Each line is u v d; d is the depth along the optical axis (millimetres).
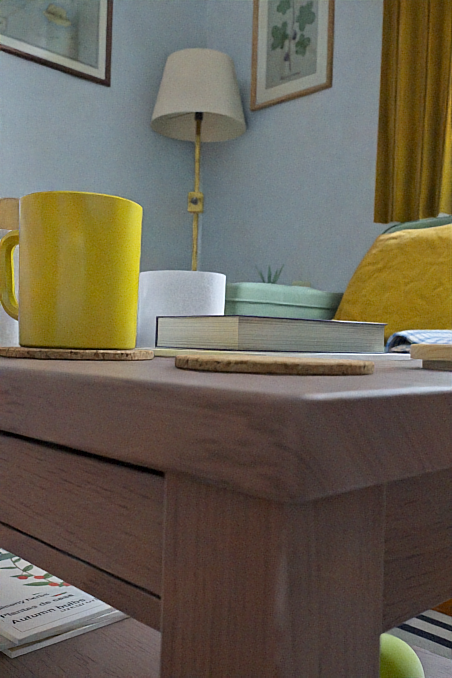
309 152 2631
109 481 305
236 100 2682
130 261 425
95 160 2675
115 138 2740
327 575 223
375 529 243
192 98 2590
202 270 3067
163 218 2924
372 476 205
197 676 233
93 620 691
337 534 227
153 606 284
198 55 2630
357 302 1805
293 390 197
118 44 2741
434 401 231
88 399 251
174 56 2672
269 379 252
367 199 2432
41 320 407
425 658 650
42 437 275
